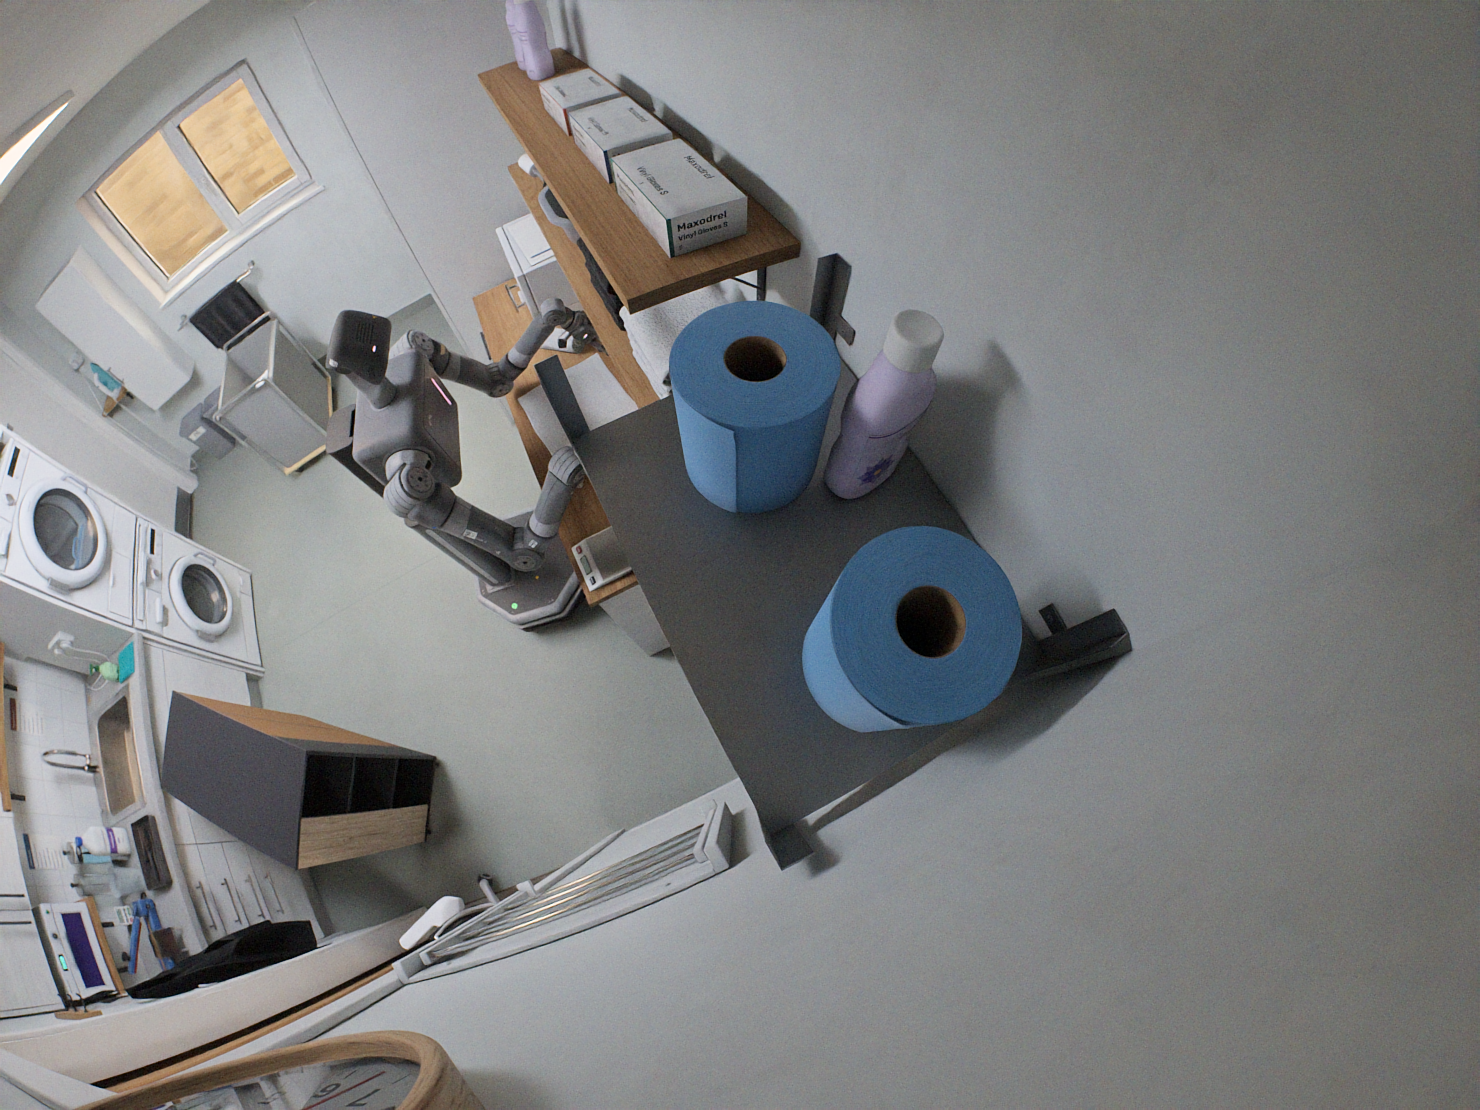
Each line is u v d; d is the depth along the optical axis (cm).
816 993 20.1
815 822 59.1
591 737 212.6
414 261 153.6
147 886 95.7
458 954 62.2
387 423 102.9
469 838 196.6
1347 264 12.7
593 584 139.2
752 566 63.7
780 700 58.5
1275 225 15.9
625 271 65.0
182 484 247.0
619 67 83.1
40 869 58.6
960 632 42.6
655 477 67.8
